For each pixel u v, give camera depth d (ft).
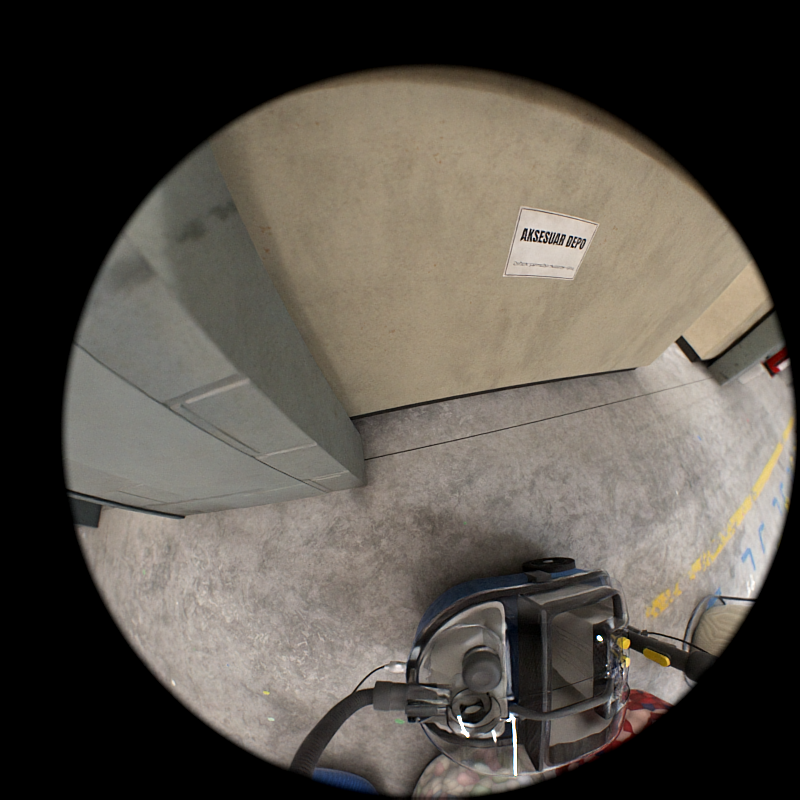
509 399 3.017
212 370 0.594
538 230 1.040
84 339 0.254
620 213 0.893
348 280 1.146
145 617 1.372
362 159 0.601
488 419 2.868
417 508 2.363
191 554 1.910
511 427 2.837
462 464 2.594
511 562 2.106
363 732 1.221
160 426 0.688
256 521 2.200
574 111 0.415
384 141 0.551
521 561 2.107
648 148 0.478
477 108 0.454
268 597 1.831
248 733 0.995
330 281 1.117
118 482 0.935
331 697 1.393
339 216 0.810
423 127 0.519
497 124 0.517
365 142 0.538
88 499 0.900
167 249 0.289
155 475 1.023
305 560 2.057
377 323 1.497
